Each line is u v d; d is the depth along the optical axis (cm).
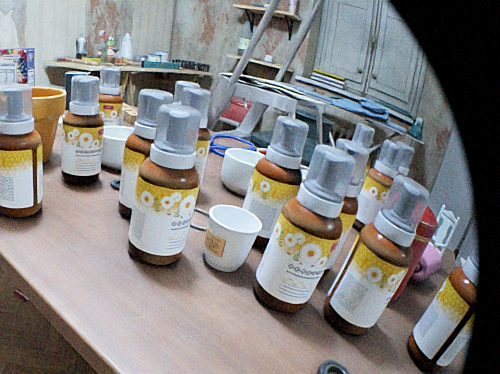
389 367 24.4
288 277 28.9
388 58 161.6
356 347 27.1
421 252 27.7
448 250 44.9
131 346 28.3
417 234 26.8
